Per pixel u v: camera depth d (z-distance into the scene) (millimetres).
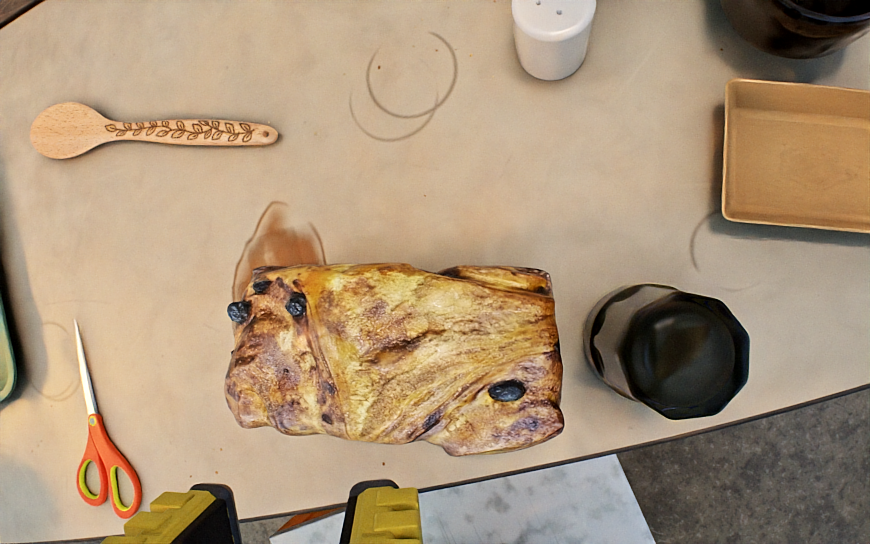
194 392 447
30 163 503
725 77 374
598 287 385
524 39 350
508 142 404
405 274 278
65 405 477
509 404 270
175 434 449
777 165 361
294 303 279
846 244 351
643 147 384
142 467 455
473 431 270
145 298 463
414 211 416
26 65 514
